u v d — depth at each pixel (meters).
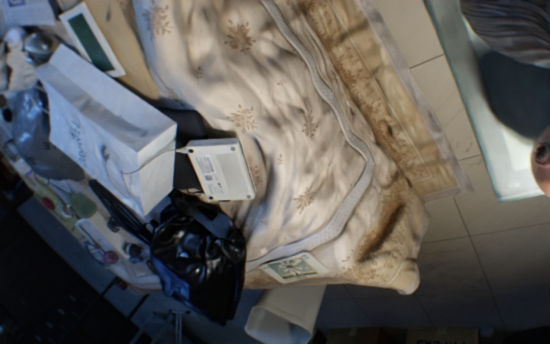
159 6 0.600
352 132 1.033
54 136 0.910
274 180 0.805
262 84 0.735
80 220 1.355
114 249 1.362
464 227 1.357
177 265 0.934
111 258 1.344
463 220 1.337
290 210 0.824
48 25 0.789
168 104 0.808
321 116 0.884
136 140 0.692
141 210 0.887
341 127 0.963
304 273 0.973
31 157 1.005
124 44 0.704
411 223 1.129
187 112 0.731
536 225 1.232
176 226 0.976
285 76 0.774
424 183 1.288
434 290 1.663
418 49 1.005
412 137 1.187
